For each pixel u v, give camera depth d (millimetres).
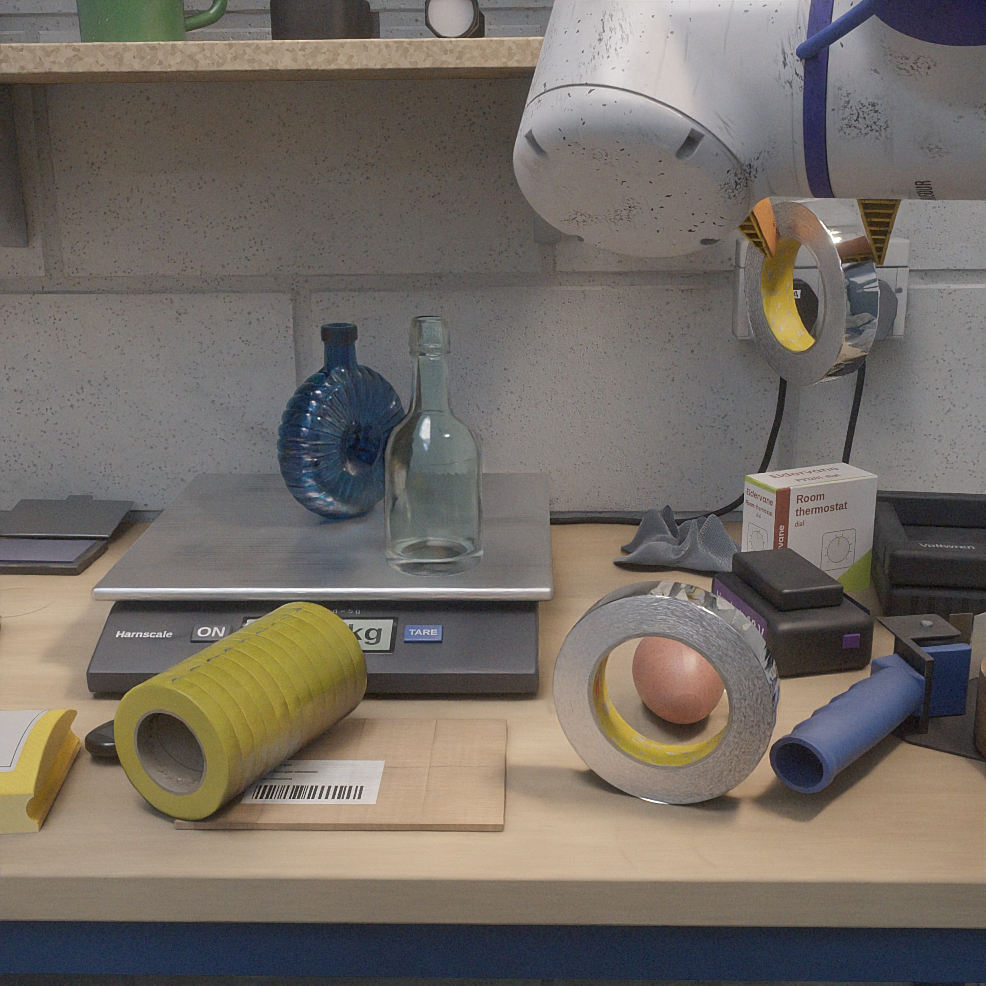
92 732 780
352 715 832
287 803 717
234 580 902
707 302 1170
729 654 683
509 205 1150
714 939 690
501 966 698
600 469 1217
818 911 656
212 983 1391
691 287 1168
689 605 684
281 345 1192
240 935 698
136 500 1238
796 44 478
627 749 724
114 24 953
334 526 1019
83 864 669
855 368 850
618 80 489
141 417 1215
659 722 818
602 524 1213
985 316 1166
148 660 857
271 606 899
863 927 659
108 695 865
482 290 1173
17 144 1147
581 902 658
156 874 662
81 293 1184
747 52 486
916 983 1326
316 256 1168
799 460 1209
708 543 1084
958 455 1203
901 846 678
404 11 1110
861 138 484
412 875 658
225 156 1145
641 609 695
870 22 461
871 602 1014
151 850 681
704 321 1175
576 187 527
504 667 845
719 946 691
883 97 472
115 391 1208
